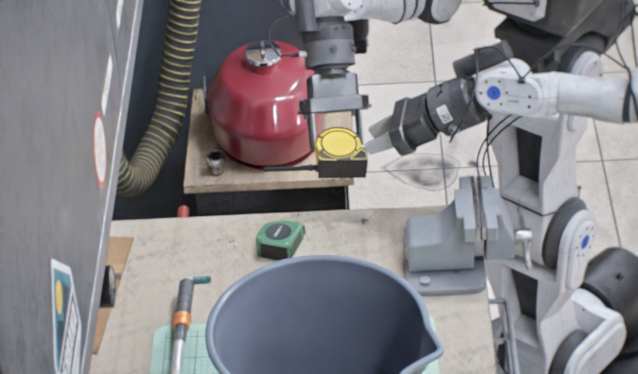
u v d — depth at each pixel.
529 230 3.029
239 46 4.200
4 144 1.474
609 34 3.354
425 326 2.530
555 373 3.683
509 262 3.565
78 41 1.866
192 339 2.953
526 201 3.444
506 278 3.611
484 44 5.237
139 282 3.082
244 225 3.188
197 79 4.254
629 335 3.897
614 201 4.618
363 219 3.167
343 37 3.165
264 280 2.647
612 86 2.934
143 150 4.036
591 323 3.791
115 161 2.079
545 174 3.371
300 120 3.868
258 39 4.189
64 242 1.728
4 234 1.457
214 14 4.150
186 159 3.980
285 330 2.706
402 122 3.070
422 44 5.258
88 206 1.879
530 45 3.243
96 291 1.898
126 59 2.219
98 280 1.915
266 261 3.105
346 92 3.173
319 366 2.750
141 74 4.246
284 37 4.186
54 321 1.654
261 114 3.849
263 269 2.642
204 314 3.005
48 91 1.682
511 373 3.088
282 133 3.852
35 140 1.607
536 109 2.959
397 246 3.115
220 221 3.202
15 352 1.477
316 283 2.675
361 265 2.641
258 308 2.661
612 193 4.644
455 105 3.019
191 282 3.025
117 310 3.027
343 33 3.166
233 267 3.098
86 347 1.818
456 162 4.792
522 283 3.627
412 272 3.035
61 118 1.744
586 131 4.866
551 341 3.651
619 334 3.777
